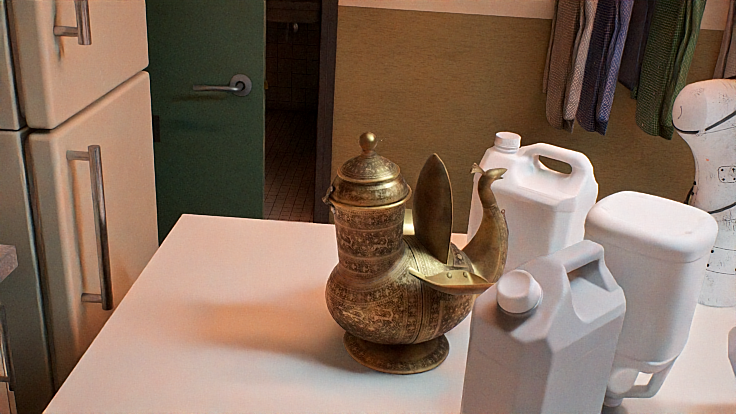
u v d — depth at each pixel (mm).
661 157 3133
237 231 1457
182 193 2144
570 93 2497
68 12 1303
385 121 3114
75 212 1394
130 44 1634
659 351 892
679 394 1041
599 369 845
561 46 2717
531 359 753
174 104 2042
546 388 769
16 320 1428
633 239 859
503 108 3075
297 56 5376
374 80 3049
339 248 1015
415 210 1036
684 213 920
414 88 3056
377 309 1001
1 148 1293
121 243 1664
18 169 1307
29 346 1451
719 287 1279
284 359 1062
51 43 1245
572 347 774
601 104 2515
